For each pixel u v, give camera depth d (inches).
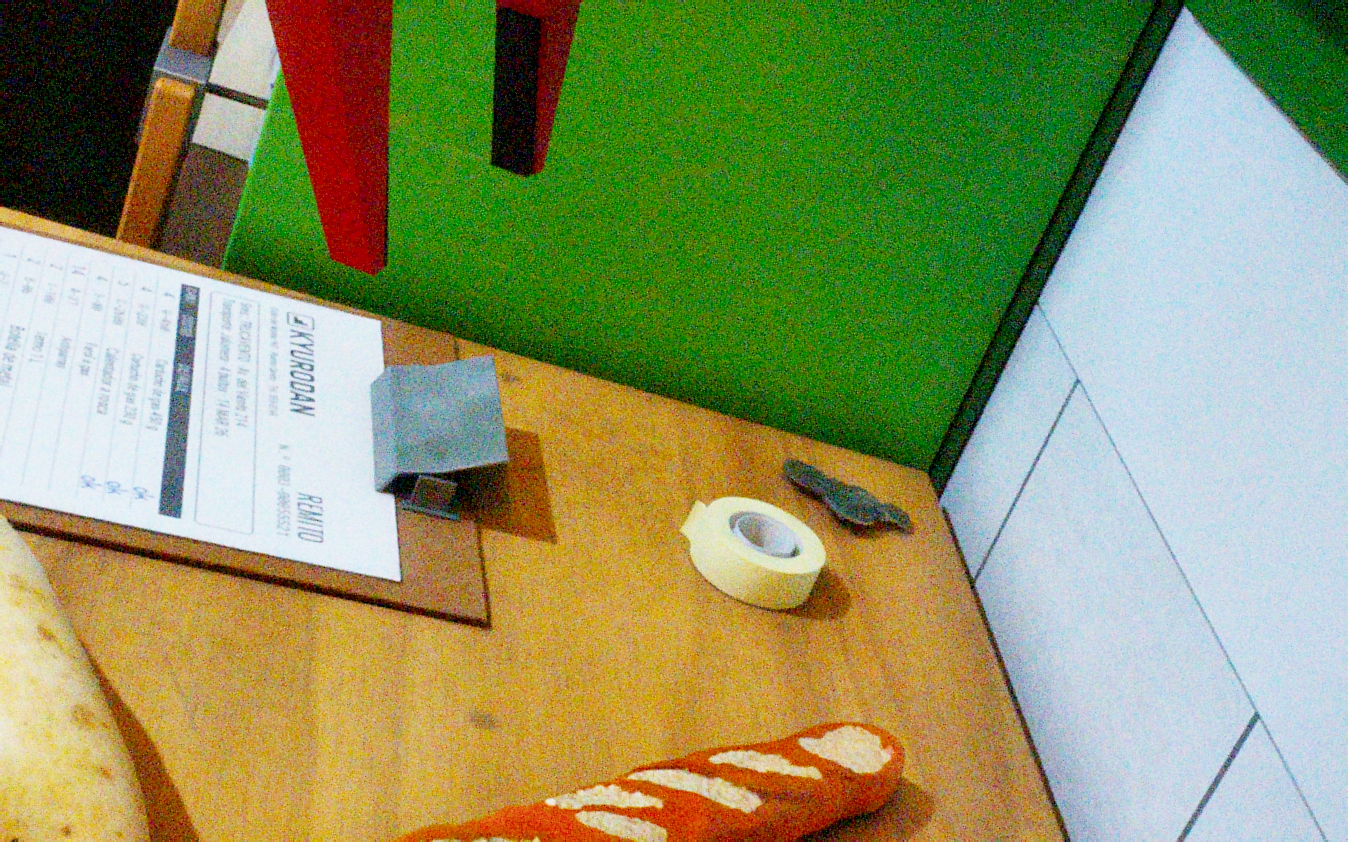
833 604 35.07
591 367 39.68
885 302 39.46
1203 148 34.77
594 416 37.89
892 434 40.92
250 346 35.12
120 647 27.35
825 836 29.31
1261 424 30.53
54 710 22.50
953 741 32.68
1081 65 37.39
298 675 28.19
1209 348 32.69
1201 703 30.03
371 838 25.88
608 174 37.74
